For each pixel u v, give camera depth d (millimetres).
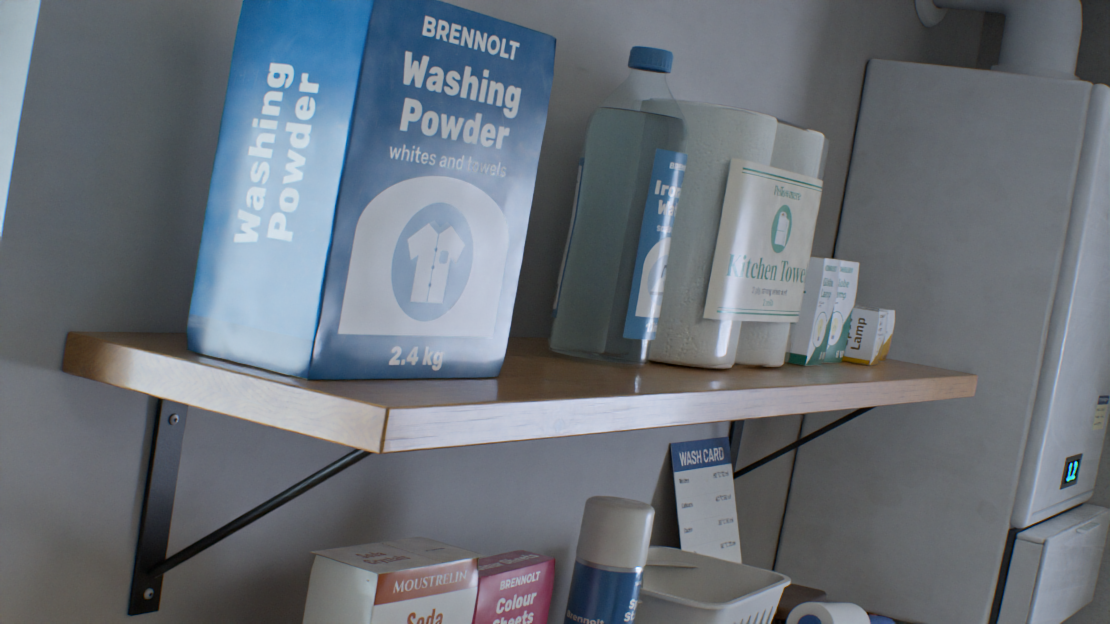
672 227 1252
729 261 1319
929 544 1930
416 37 910
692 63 1583
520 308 1390
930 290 1939
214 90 1019
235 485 1109
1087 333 1970
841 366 1615
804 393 1340
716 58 1627
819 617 1614
